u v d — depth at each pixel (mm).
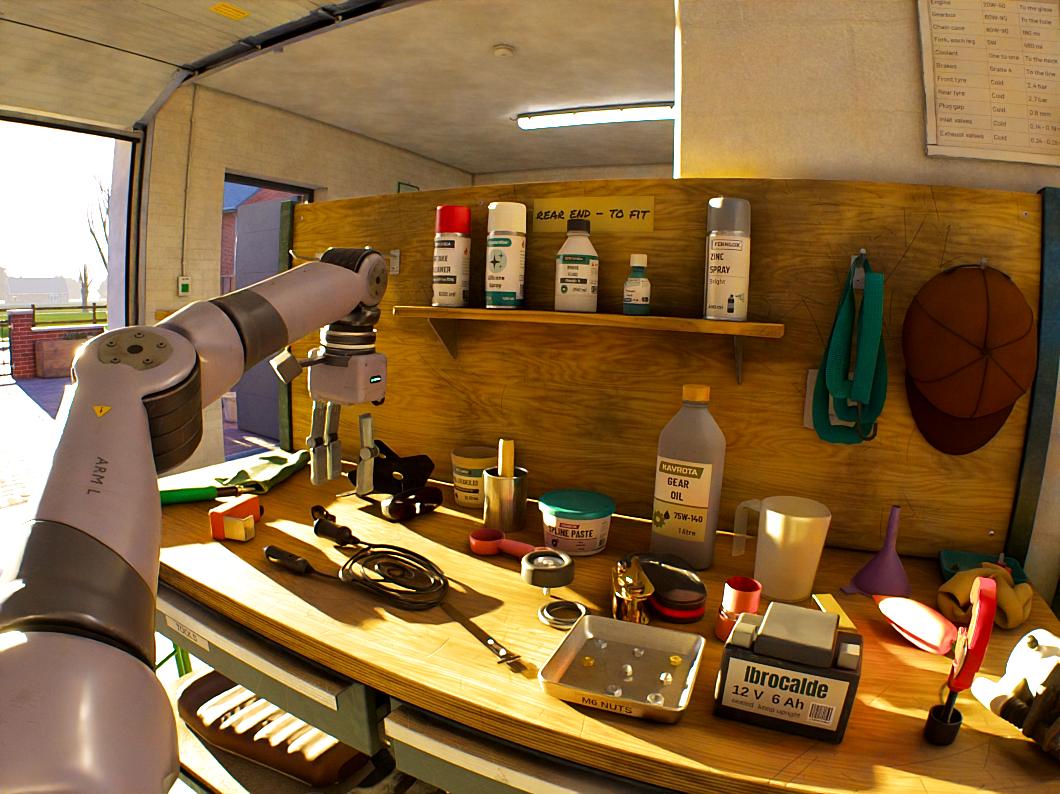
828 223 777
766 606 651
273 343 512
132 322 3043
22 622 192
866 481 788
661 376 903
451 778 500
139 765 174
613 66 3117
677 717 441
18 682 162
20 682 162
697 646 550
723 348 859
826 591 682
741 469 864
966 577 584
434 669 518
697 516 743
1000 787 322
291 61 2983
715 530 758
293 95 3565
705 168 873
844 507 804
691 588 642
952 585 590
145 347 376
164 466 383
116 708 183
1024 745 360
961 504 730
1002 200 668
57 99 2283
